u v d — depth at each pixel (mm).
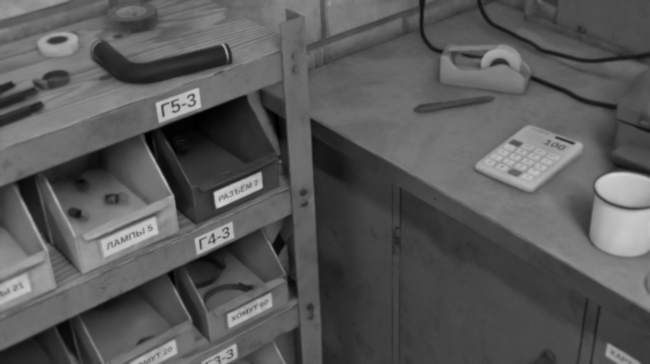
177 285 1421
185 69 1164
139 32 1304
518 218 1258
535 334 1322
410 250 1497
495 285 1354
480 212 1275
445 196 1318
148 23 1306
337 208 1632
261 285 1410
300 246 1406
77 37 1297
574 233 1224
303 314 1475
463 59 1623
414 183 1366
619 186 1211
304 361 1526
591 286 1149
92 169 1403
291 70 1251
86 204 1320
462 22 1845
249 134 1357
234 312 1392
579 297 1222
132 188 1336
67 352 1263
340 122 1510
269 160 1297
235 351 1414
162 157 1280
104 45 1202
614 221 1152
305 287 1452
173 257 1257
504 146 1388
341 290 1728
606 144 1417
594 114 1500
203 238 1278
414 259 1498
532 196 1303
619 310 1125
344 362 1823
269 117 1676
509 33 1747
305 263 1429
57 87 1162
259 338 1437
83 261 1179
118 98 1129
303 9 1623
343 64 1698
